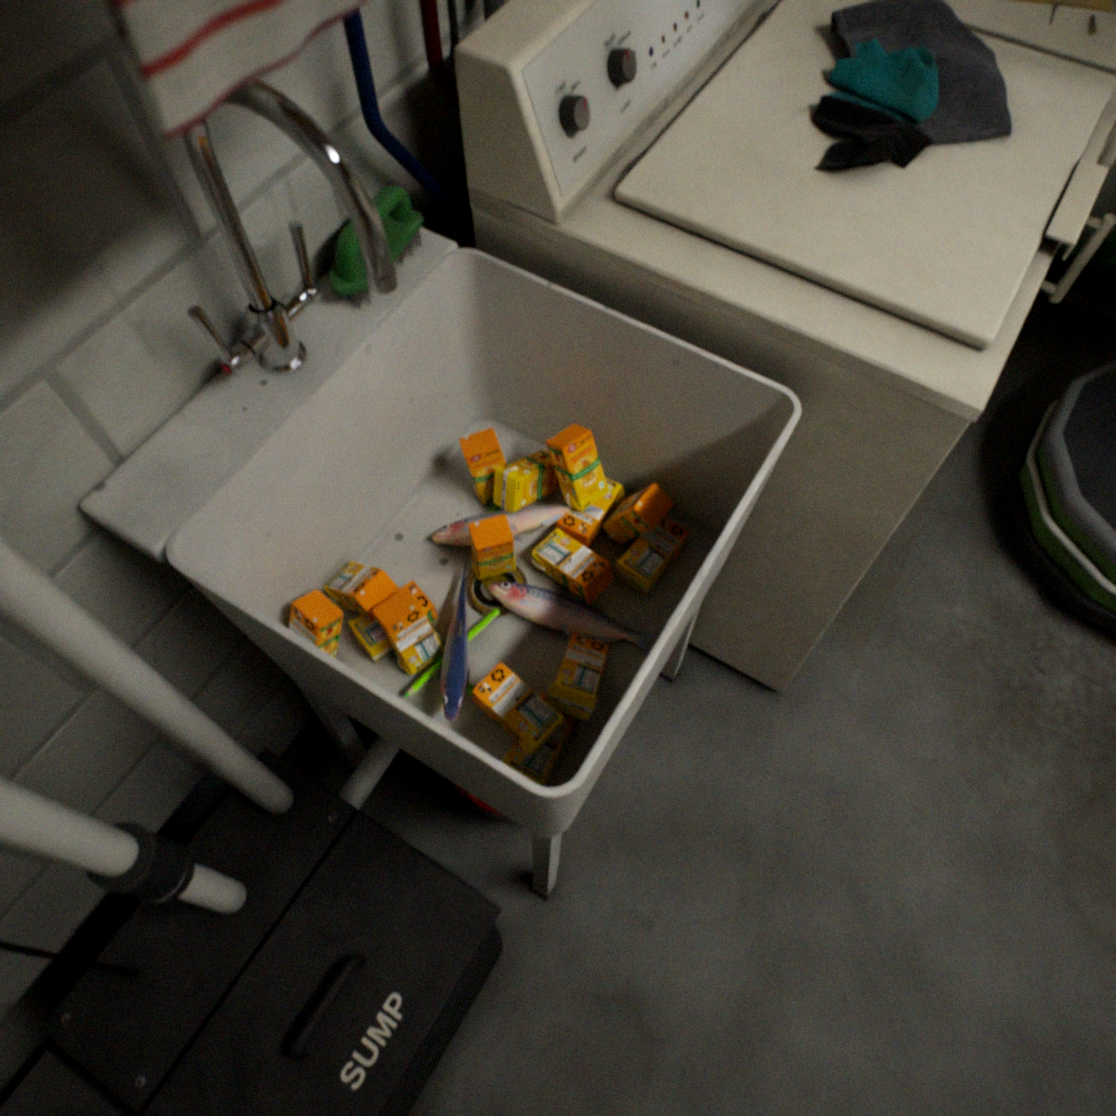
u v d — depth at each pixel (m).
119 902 1.330
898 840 1.536
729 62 1.135
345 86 0.931
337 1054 1.010
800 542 1.224
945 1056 1.369
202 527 0.877
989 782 1.591
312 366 0.961
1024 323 2.182
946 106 1.071
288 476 0.965
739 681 1.686
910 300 0.916
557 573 1.139
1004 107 1.056
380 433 1.092
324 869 1.113
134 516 0.859
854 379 0.935
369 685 0.771
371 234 0.683
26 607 0.582
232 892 1.048
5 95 0.633
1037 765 1.608
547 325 1.082
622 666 1.113
